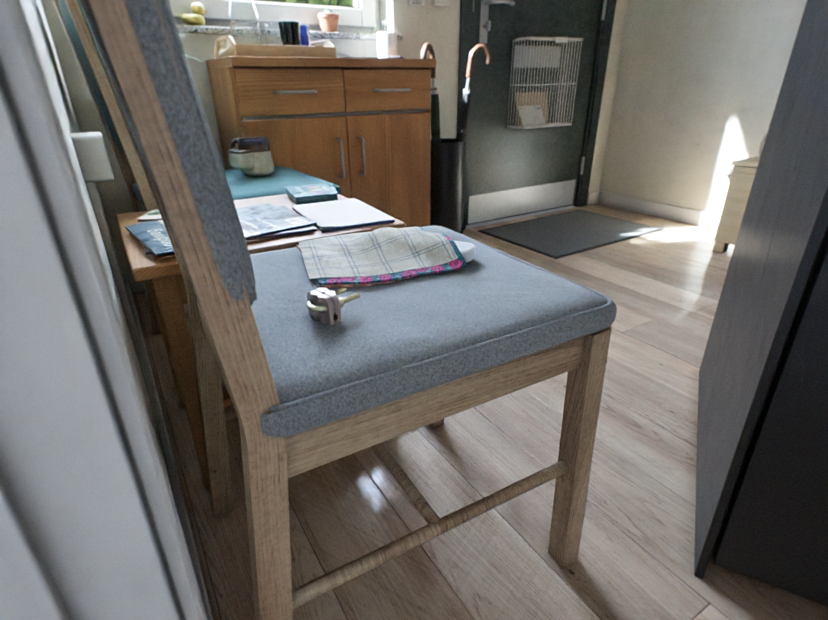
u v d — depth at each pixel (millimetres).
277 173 1467
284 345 514
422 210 2039
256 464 447
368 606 757
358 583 791
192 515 920
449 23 2185
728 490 717
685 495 951
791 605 757
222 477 890
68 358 249
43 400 250
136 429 290
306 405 438
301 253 769
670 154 2680
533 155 2738
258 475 453
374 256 733
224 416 847
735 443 700
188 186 336
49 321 239
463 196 2313
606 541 858
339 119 1720
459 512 655
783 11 2137
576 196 3037
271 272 701
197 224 348
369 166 1843
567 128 2800
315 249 759
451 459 1044
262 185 1316
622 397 1239
